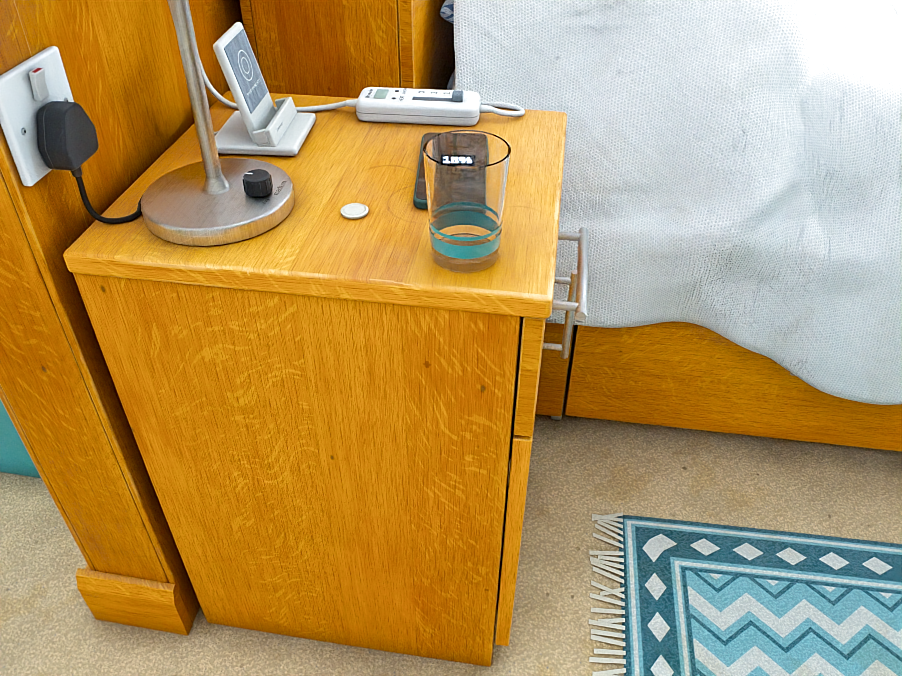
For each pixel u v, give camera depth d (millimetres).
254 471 772
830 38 1062
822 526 1130
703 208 961
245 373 682
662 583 1047
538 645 982
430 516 774
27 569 1060
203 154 636
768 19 907
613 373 1190
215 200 646
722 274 993
